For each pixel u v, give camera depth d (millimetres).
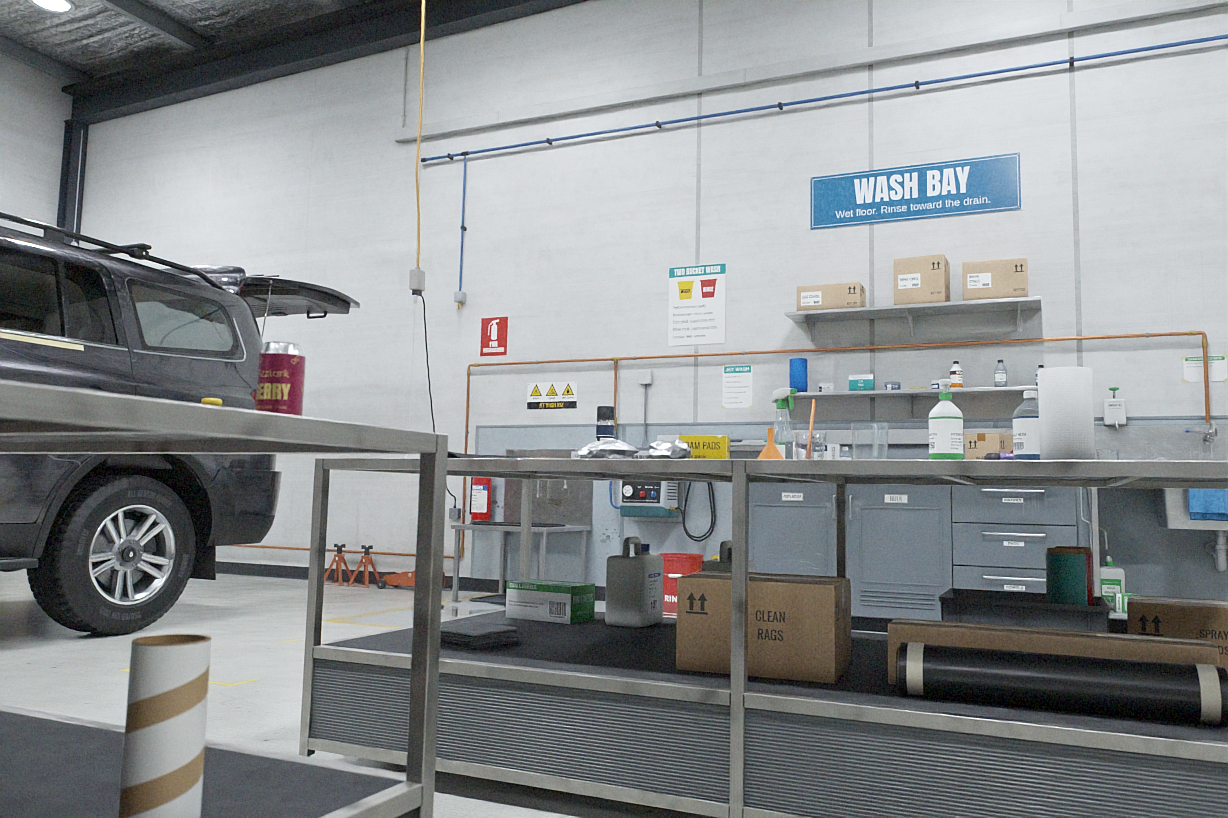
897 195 6130
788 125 6490
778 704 1997
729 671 2244
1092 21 5702
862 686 2130
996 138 5918
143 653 1100
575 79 7233
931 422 2647
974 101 5996
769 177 6508
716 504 6422
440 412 7431
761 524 5605
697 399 6557
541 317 7142
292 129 8390
